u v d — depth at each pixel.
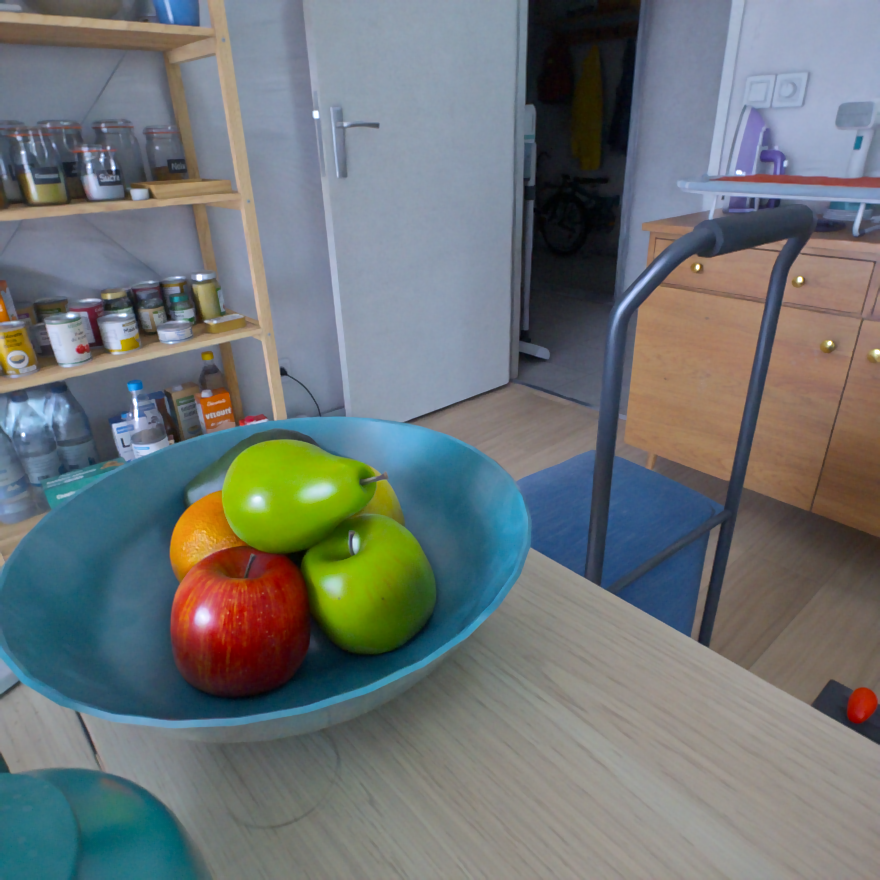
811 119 1.656
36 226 1.624
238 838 0.285
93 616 0.371
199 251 1.915
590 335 3.456
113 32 1.351
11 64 1.493
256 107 1.893
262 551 0.360
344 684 0.340
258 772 0.315
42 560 0.366
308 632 0.350
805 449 1.511
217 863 0.276
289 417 2.314
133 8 1.616
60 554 0.380
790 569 1.607
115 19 1.598
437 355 2.459
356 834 0.286
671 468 2.095
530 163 2.756
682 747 0.322
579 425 2.416
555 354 3.181
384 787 0.306
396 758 0.320
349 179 1.970
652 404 1.794
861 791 0.298
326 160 1.900
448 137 2.169
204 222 1.864
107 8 1.378
